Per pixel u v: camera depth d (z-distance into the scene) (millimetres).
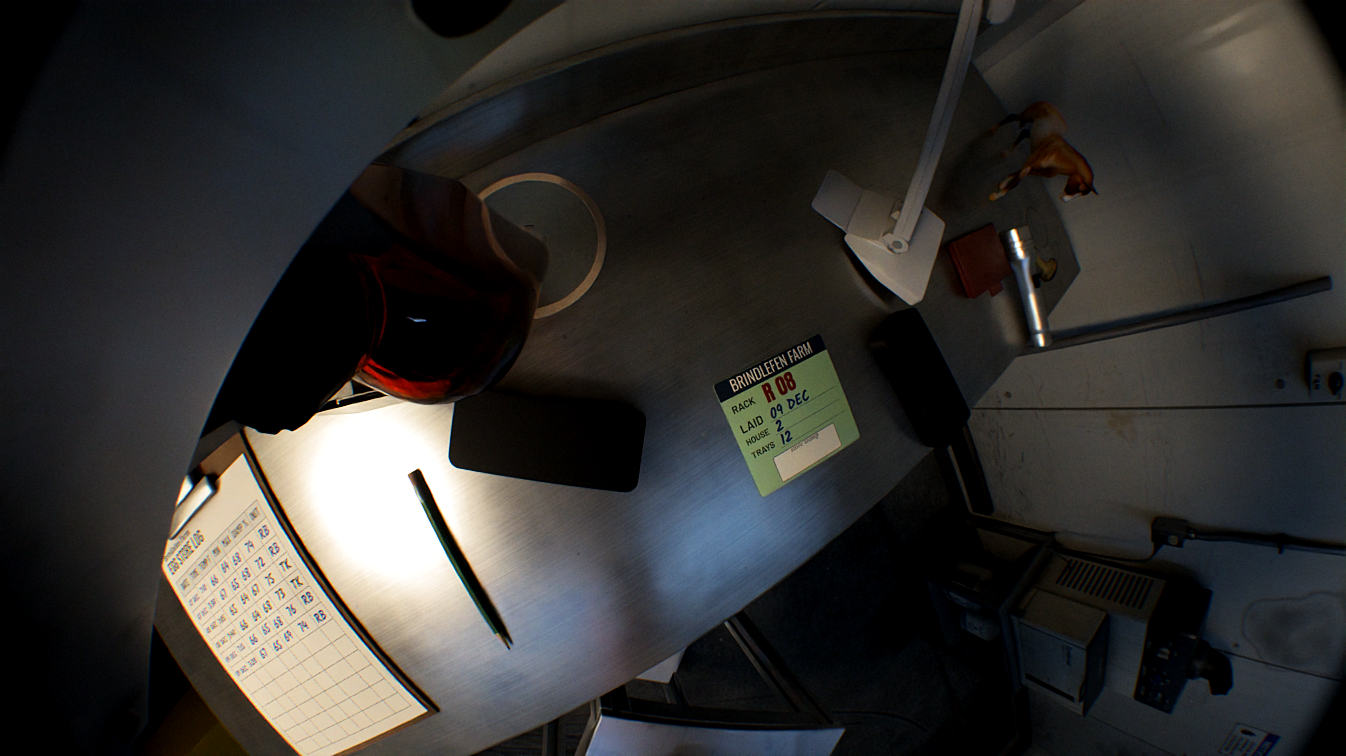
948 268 408
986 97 473
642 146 330
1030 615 866
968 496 1341
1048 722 1263
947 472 1451
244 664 202
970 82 465
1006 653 949
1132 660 584
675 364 327
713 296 338
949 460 1410
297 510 244
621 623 306
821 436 354
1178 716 483
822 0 290
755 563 335
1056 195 629
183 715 340
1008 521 1223
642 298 323
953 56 163
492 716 271
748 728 435
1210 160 277
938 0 332
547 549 296
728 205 345
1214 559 441
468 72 206
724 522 330
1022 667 932
